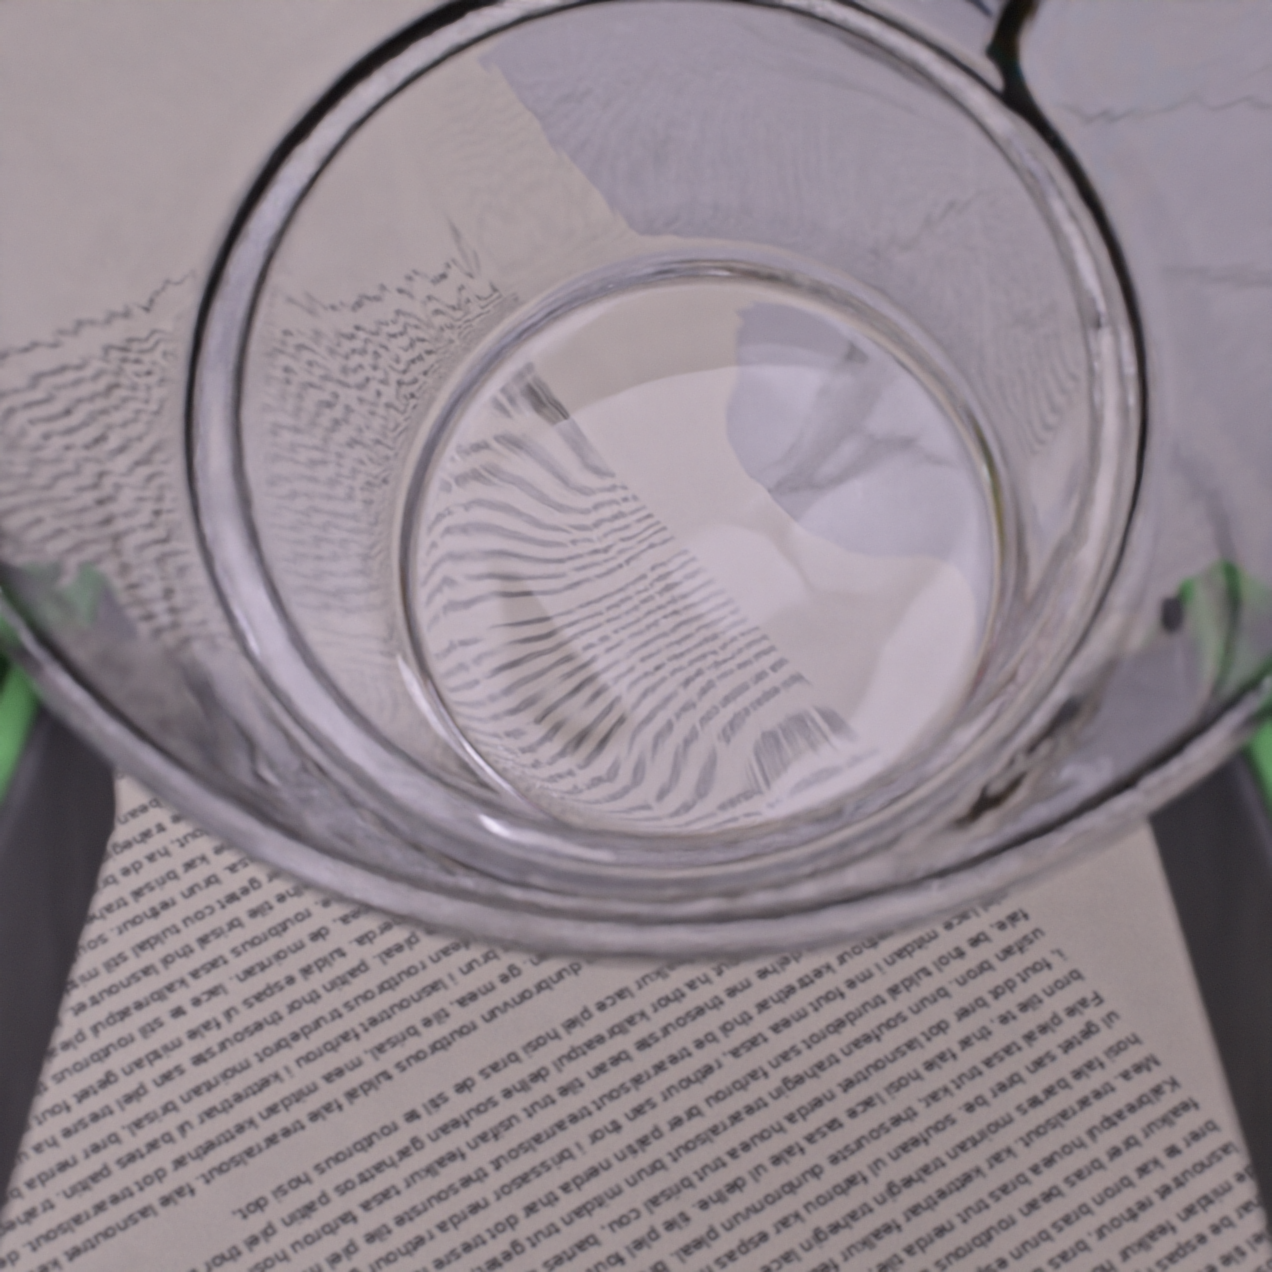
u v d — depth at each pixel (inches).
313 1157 14.80
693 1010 15.28
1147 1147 14.73
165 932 15.64
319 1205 14.64
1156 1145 14.73
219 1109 14.98
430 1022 15.27
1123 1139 14.76
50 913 5.85
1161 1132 14.78
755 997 15.32
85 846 6.23
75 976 15.48
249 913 15.70
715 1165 14.73
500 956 15.51
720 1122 14.88
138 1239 14.54
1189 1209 14.51
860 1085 14.99
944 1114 14.87
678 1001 15.32
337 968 15.48
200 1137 14.88
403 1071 15.10
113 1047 15.21
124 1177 14.75
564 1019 15.27
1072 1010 15.22
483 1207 14.61
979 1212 14.53
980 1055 15.08
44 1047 5.77
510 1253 14.46
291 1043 15.21
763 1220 14.54
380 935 15.60
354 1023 15.28
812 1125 14.85
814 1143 14.79
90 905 6.29
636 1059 15.11
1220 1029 5.76
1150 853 15.81
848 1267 14.37
